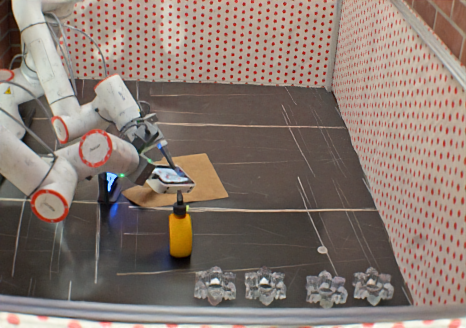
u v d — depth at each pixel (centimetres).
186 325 56.2
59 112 161.5
